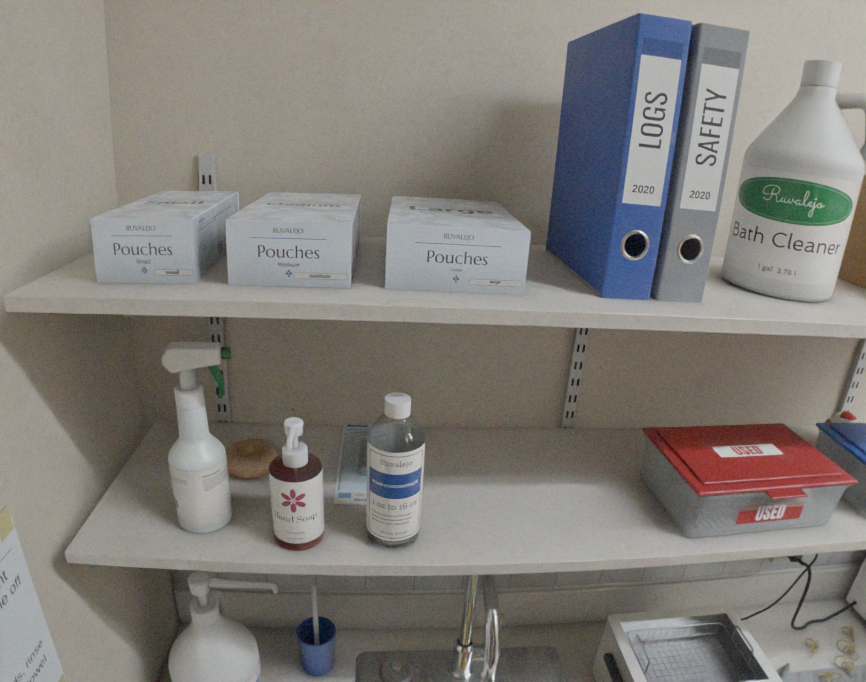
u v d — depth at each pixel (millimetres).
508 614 1188
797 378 1055
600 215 638
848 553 1240
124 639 871
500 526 764
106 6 741
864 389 1080
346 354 965
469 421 1029
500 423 1035
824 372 1056
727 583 1217
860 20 820
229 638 880
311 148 841
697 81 554
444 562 693
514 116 846
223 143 827
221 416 974
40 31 600
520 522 774
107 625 813
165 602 1068
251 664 893
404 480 668
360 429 984
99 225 561
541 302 603
